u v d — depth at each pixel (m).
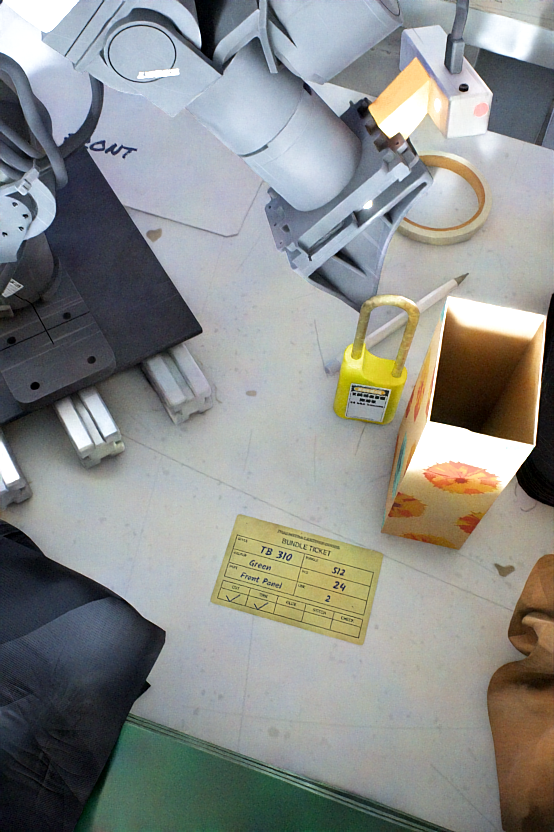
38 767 0.331
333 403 0.581
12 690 0.333
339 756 0.476
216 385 0.587
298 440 0.569
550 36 0.783
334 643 0.506
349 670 0.499
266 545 0.533
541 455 0.528
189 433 0.569
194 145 0.692
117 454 0.560
